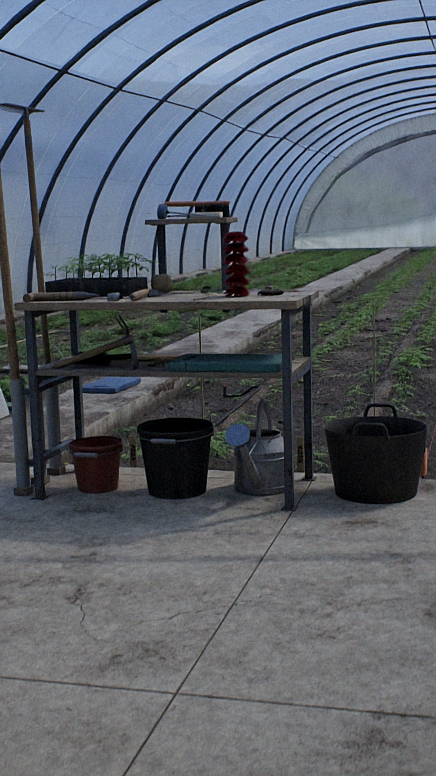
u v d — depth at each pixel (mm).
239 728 2167
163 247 4197
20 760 2065
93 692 2351
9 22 8482
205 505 3830
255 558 3227
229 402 6565
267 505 3806
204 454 3937
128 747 2103
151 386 6532
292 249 28725
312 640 2599
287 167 23962
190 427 4118
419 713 2208
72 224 13230
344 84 18691
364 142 28055
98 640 2639
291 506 3735
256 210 23490
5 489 4142
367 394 6622
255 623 2718
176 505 3841
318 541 3374
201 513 3729
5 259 3911
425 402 6418
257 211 23625
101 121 12136
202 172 17711
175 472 3892
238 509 3765
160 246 4200
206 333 9323
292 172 24880
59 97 10644
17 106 4061
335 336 9540
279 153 21955
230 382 7366
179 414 6236
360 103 21748
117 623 2745
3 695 2350
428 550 3254
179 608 2837
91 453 3973
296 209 28410
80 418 4360
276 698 2296
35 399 3924
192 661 2498
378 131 27911
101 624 2742
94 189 13456
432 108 25959
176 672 2441
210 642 2606
